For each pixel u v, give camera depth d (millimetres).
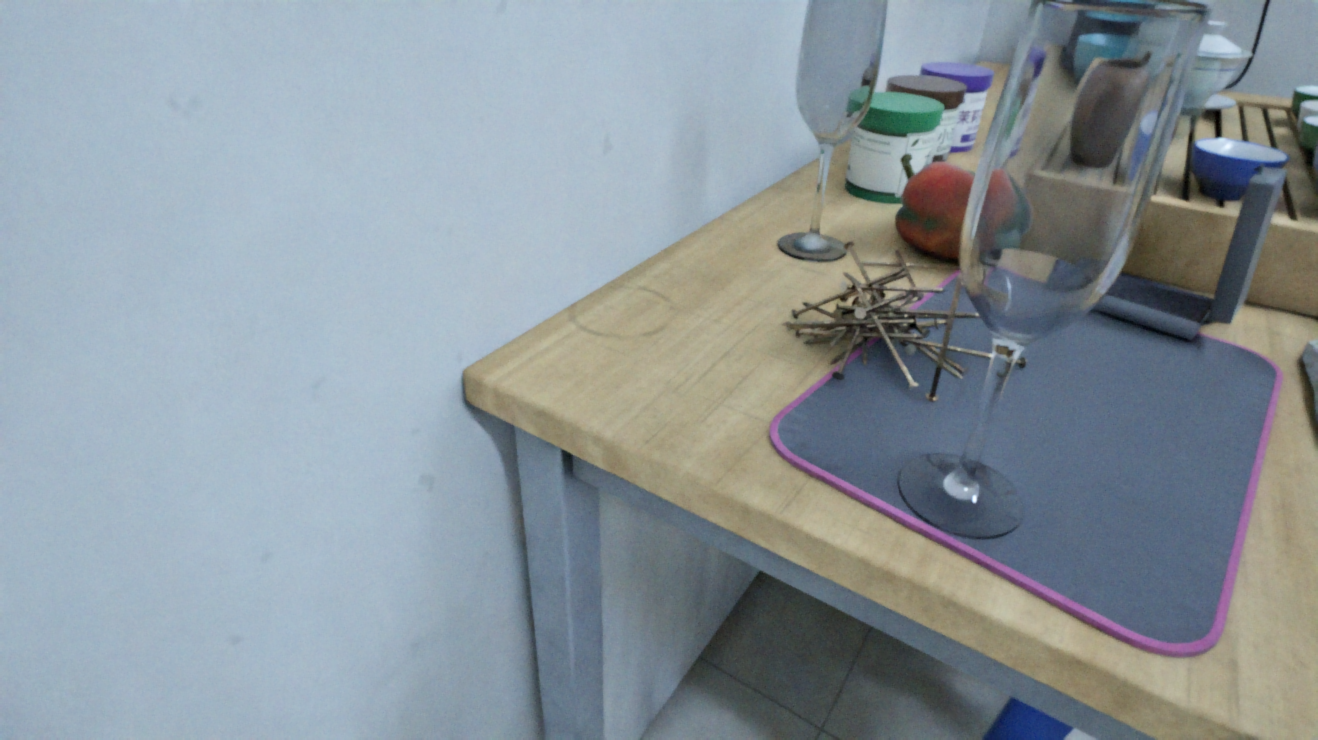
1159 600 297
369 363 391
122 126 261
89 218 261
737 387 429
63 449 278
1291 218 553
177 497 323
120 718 333
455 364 449
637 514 744
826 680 1061
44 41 236
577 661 567
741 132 673
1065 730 665
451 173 398
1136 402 419
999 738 714
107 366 282
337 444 390
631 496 444
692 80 575
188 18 268
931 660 1093
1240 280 449
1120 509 342
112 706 328
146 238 279
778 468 368
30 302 255
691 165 615
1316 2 1128
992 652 301
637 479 386
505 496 538
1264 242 518
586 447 400
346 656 447
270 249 323
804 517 339
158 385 300
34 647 292
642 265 568
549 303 510
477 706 597
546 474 469
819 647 1109
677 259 579
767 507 344
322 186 335
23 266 250
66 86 244
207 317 309
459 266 425
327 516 400
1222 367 454
